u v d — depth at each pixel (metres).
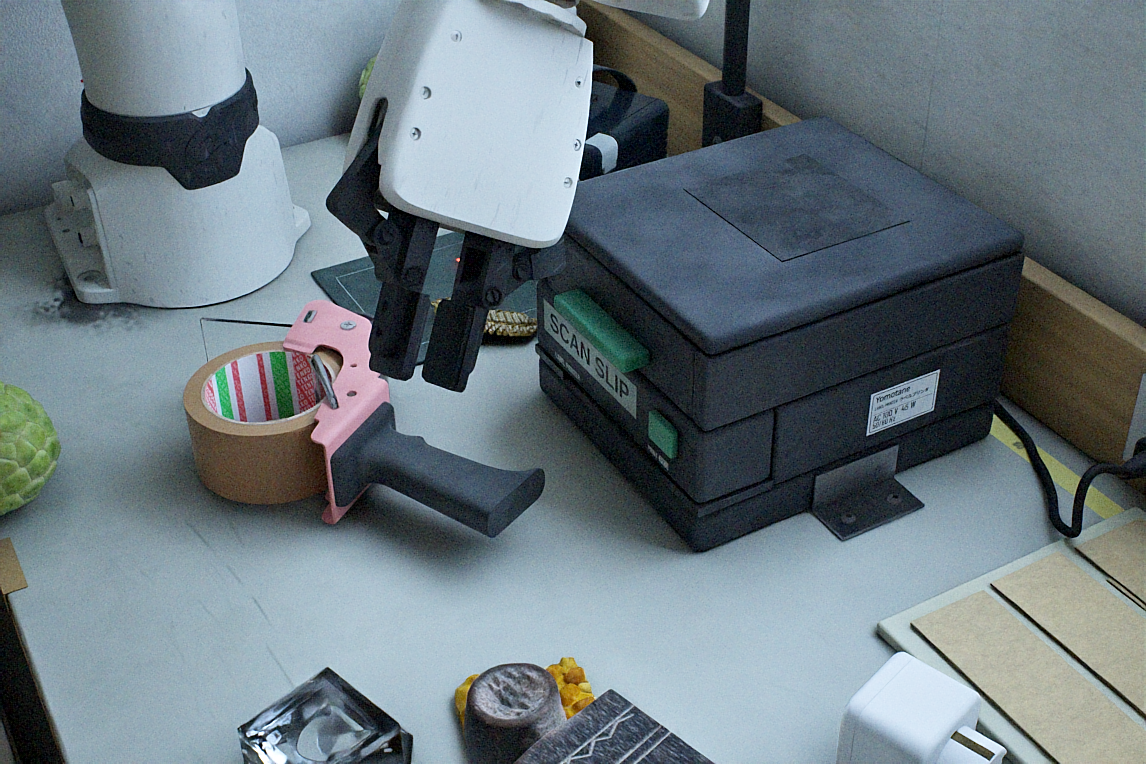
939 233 0.828
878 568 0.815
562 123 0.668
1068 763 0.687
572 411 0.918
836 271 0.796
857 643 0.768
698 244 0.822
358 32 1.263
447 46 0.631
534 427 0.928
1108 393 0.862
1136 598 0.778
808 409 0.807
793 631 0.776
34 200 1.195
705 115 1.125
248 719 0.732
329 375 0.886
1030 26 0.874
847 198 0.863
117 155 1.001
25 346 1.014
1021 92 0.896
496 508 0.797
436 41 0.629
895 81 0.997
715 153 0.916
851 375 0.811
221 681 0.753
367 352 0.890
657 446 0.825
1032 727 0.705
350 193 0.634
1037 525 0.842
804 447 0.822
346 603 0.799
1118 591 0.785
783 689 0.742
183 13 0.953
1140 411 0.834
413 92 0.628
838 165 0.899
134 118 0.982
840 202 0.859
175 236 1.029
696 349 0.762
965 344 0.849
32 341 1.019
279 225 1.090
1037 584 0.786
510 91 0.648
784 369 0.781
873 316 0.795
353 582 0.813
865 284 0.786
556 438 0.918
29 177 1.184
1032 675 0.732
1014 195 0.927
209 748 0.717
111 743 0.721
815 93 1.080
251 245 1.059
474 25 0.635
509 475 0.818
